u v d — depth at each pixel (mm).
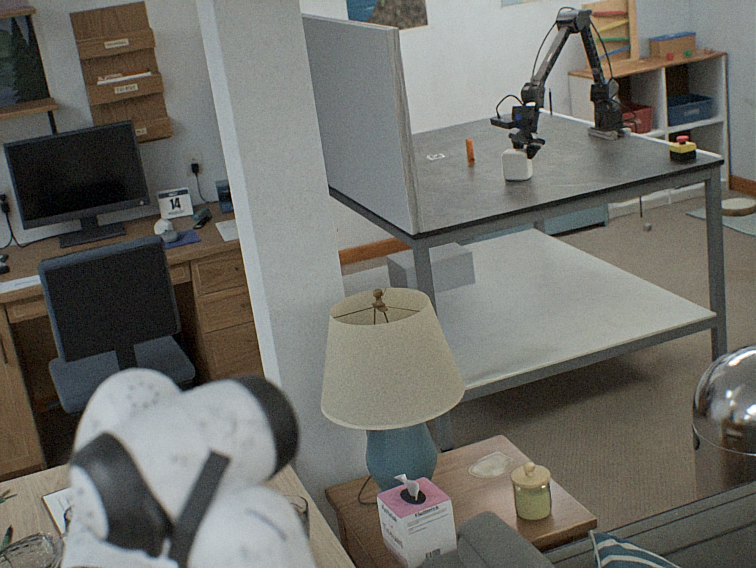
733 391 2649
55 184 4258
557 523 2250
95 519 934
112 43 4309
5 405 3918
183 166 4606
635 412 3927
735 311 4660
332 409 2262
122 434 957
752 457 2628
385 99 3478
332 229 2393
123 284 3561
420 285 3630
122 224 4440
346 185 4106
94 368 3877
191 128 4577
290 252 2373
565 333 4097
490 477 2461
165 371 3772
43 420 4567
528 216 3694
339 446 2537
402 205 3563
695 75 6347
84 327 3553
